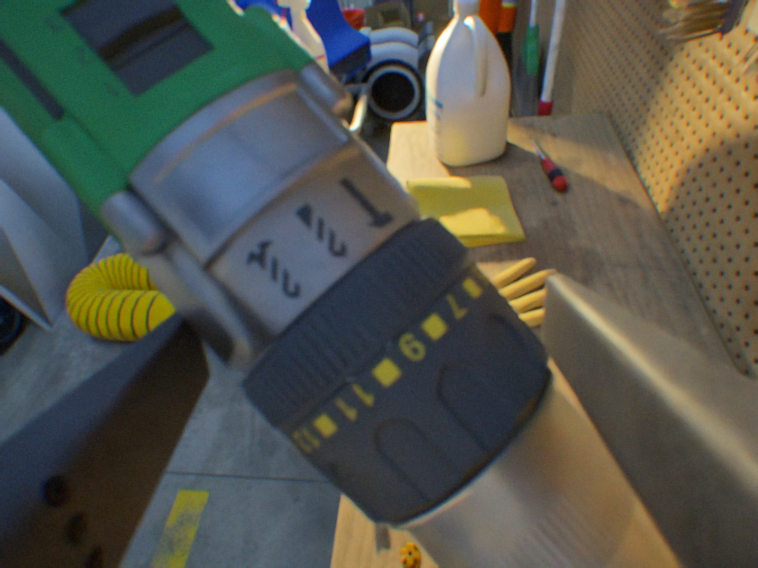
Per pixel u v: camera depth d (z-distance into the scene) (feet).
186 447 5.101
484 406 0.263
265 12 0.310
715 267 2.180
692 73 2.369
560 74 5.032
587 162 3.138
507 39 8.516
